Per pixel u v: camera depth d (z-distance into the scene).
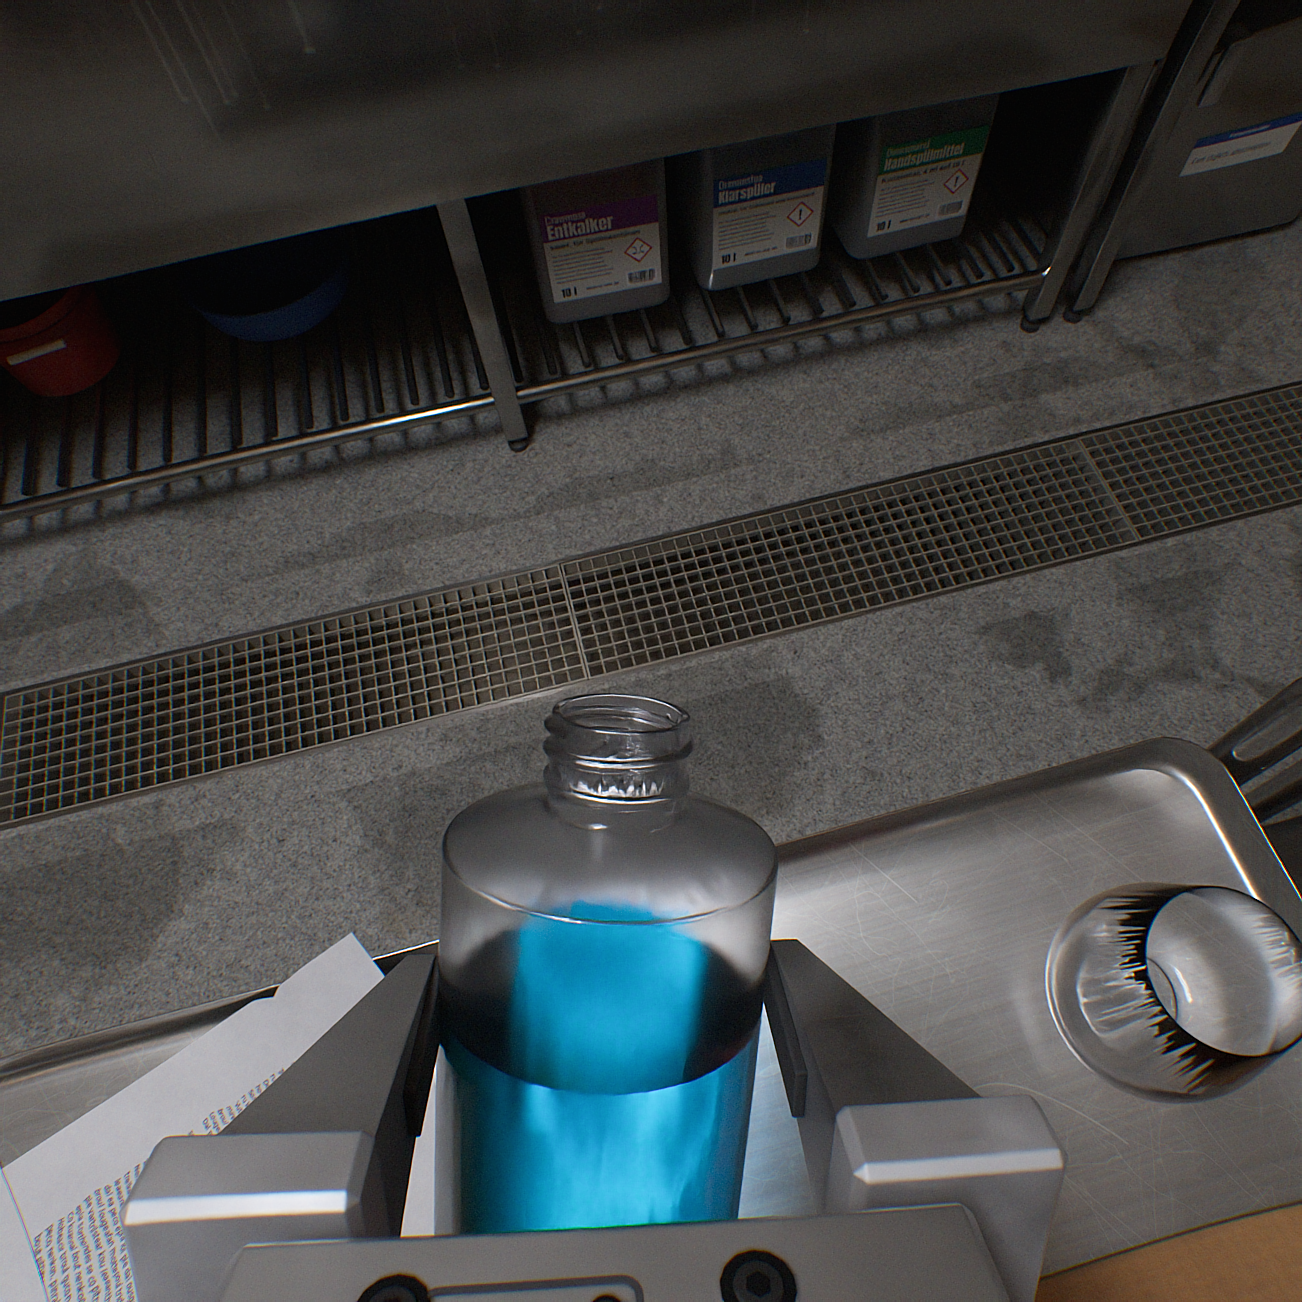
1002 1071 0.409
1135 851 0.453
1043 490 1.562
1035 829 0.461
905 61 1.173
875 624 1.452
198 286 1.593
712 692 1.409
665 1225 0.103
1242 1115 0.395
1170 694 1.370
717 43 1.095
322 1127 0.122
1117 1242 0.376
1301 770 0.652
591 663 1.445
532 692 1.425
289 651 1.529
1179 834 0.455
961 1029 0.419
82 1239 0.395
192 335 1.840
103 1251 0.392
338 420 1.712
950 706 1.379
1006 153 1.876
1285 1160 0.387
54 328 1.463
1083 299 1.680
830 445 1.627
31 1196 0.404
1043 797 0.468
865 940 0.439
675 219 1.720
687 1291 0.095
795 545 1.532
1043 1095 0.404
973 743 1.350
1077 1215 0.381
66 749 1.418
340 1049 0.139
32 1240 0.397
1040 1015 0.419
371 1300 0.093
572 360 1.756
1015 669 1.403
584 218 1.429
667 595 1.643
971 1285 0.095
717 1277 0.097
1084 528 1.526
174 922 1.282
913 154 1.473
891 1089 0.129
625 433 1.664
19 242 1.087
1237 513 1.517
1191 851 0.451
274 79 1.004
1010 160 1.868
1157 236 1.738
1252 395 1.635
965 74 1.209
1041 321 1.743
